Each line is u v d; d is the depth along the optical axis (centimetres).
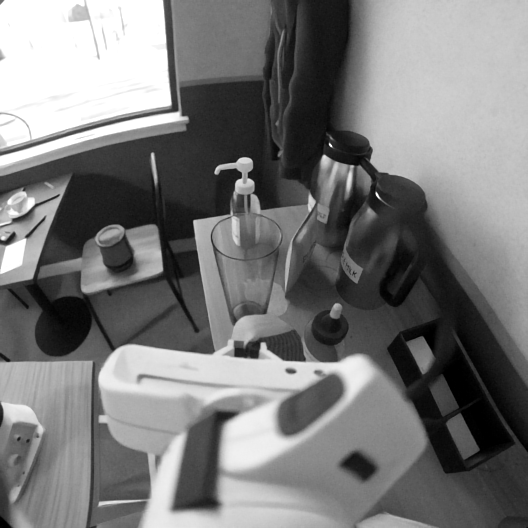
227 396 15.7
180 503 7.4
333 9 49.6
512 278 32.5
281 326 30.2
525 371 30.7
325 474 9.1
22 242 86.8
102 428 110.4
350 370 10.6
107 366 17.1
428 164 45.8
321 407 9.8
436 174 44.5
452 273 45.1
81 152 122.5
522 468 29.0
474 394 34.0
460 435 32.1
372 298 45.3
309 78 60.6
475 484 28.1
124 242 110.2
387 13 41.9
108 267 112.3
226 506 7.3
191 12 91.2
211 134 137.7
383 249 37.9
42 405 56.1
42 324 143.1
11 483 43.1
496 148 31.1
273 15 60.5
